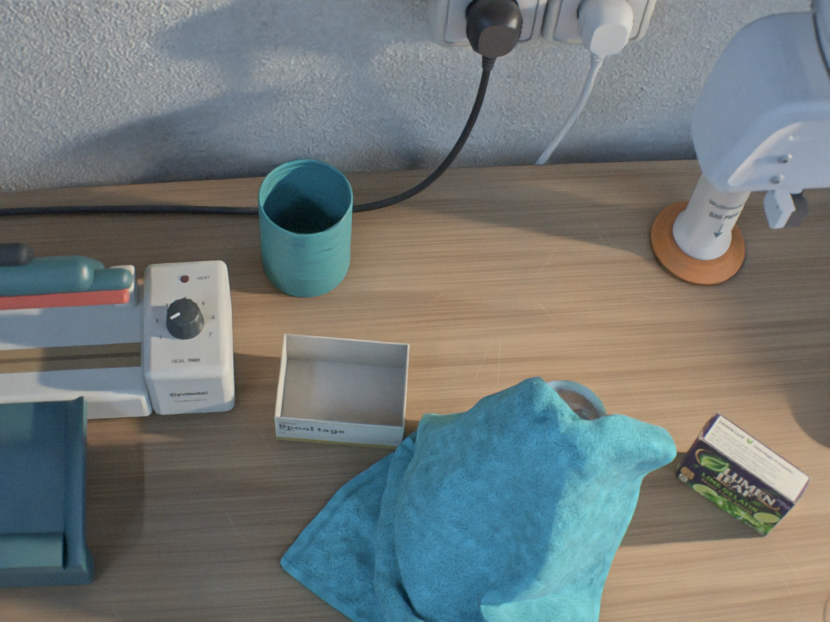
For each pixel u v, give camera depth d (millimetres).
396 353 946
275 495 907
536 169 1075
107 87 993
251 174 1119
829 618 881
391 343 933
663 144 1142
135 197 1034
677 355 989
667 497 925
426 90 1042
